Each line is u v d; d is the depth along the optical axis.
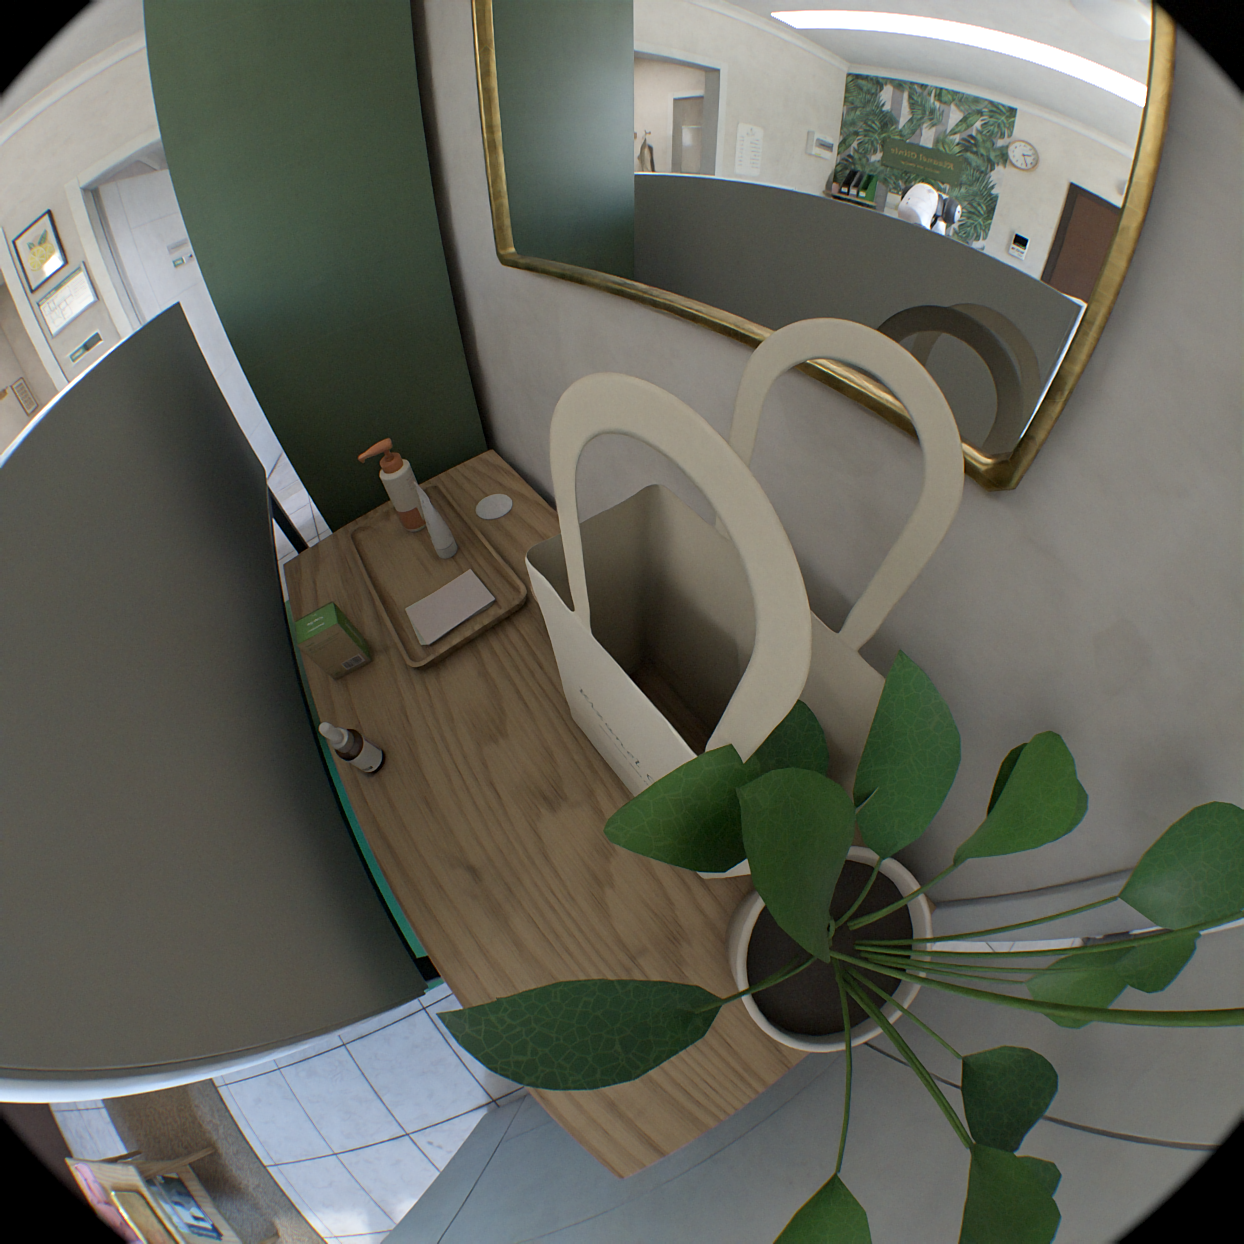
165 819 0.198
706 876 0.340
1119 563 0.123
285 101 0.180
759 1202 0.136
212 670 0.382
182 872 0.184
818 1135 0.194
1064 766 0.128
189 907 0.169
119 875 0.123
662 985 0.172
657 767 0.258
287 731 0.505
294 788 0.437
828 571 0.308
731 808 0.149
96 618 0.203
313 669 0.486
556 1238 0.144
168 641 0.311
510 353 0.543
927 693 0.161
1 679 0.083
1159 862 0.072
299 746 0.517
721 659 0.345
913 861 0.371
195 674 0.341
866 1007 0.172
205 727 0.318
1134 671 0.128
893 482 0.225
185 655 0.335
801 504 0.297
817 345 0.142
